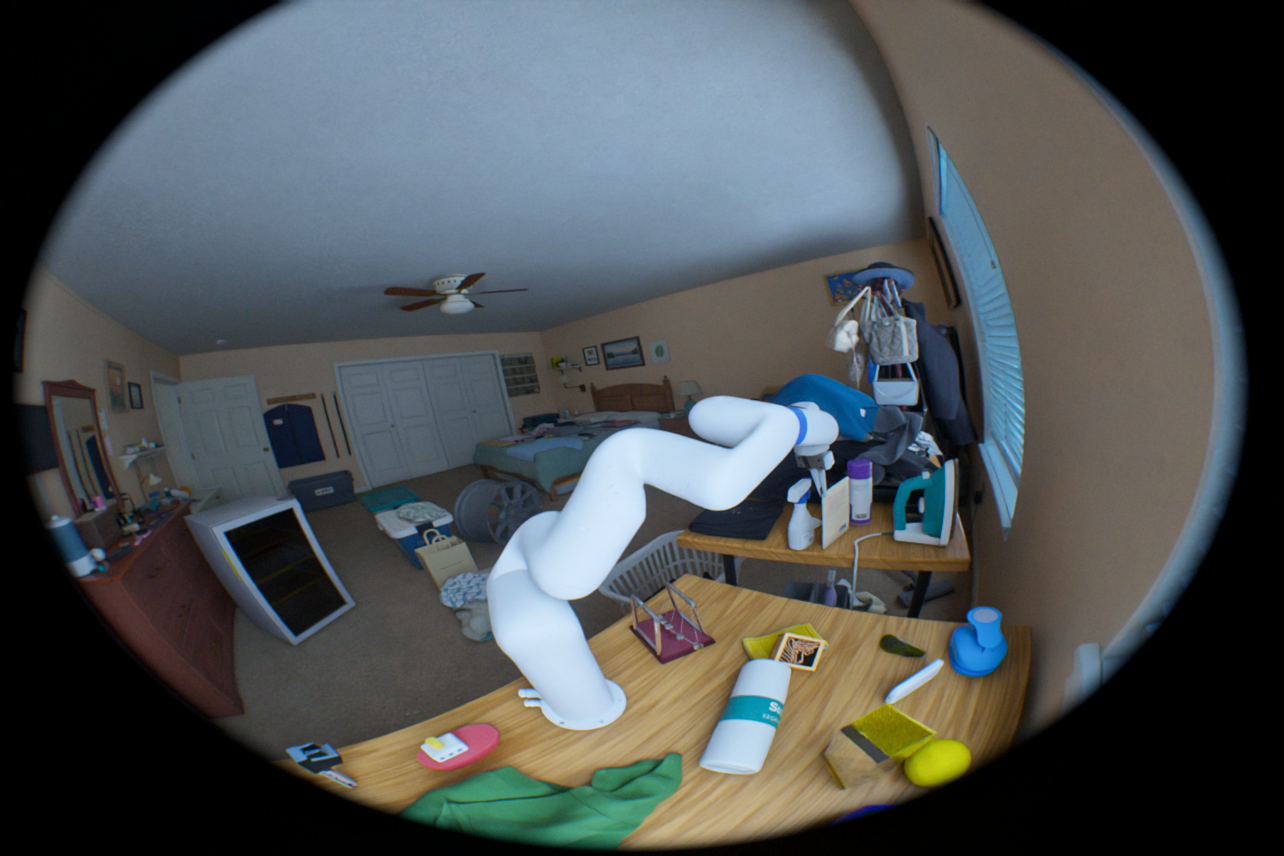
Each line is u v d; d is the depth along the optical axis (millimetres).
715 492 347
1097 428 295
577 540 343
